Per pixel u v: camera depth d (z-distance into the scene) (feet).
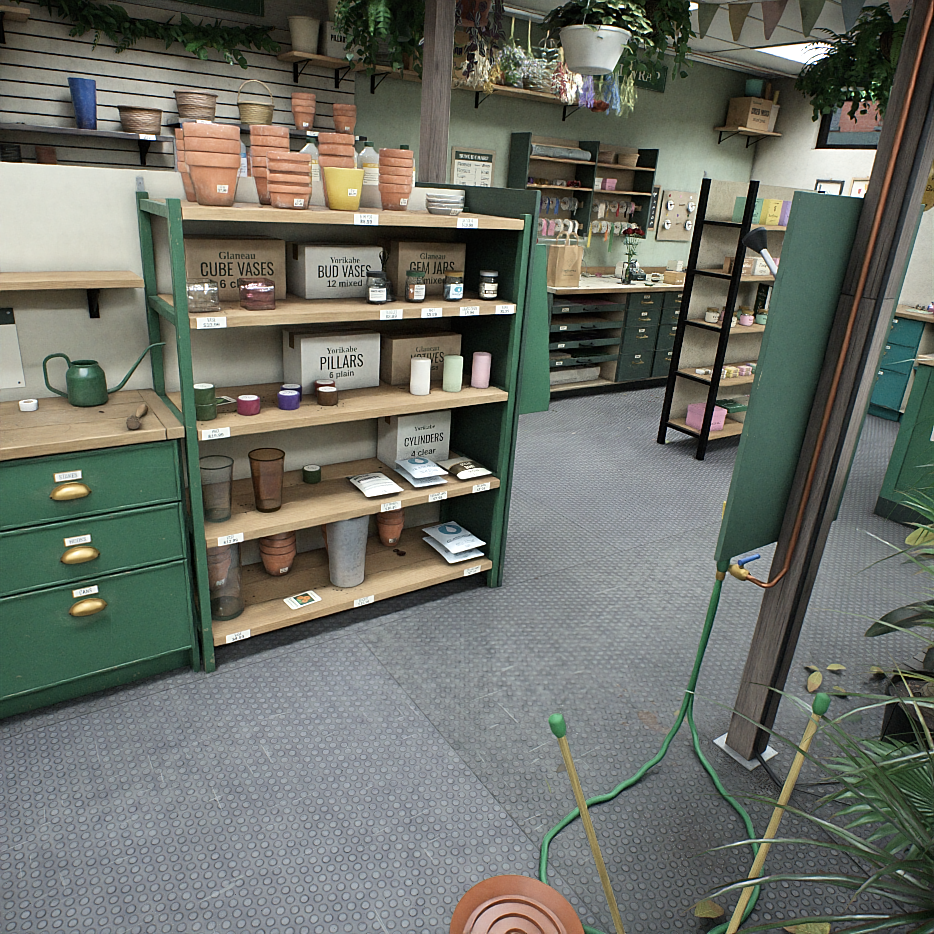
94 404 7.066
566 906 5.330
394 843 5.966
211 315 6.593
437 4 9.159
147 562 7.006
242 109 13.768
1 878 5.412
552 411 17.969
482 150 17.656
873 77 14.190
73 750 6.655
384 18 12.084
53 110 12.588
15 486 6.115
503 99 17.522
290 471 9.061
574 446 15.614
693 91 20.853
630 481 13.923
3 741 6.691
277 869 5.664
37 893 5.324
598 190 19.143
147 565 7.012
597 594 9.916
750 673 6.920
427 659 8.312
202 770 6.547
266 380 8.517
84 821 5.945
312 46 13.852
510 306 8.393
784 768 7.059
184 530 7.115
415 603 9.398
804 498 6.101
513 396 8.893
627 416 18.007
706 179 14.100
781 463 6.029
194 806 6.170
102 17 12.280
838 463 5.977
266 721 7.194
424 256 8.428
